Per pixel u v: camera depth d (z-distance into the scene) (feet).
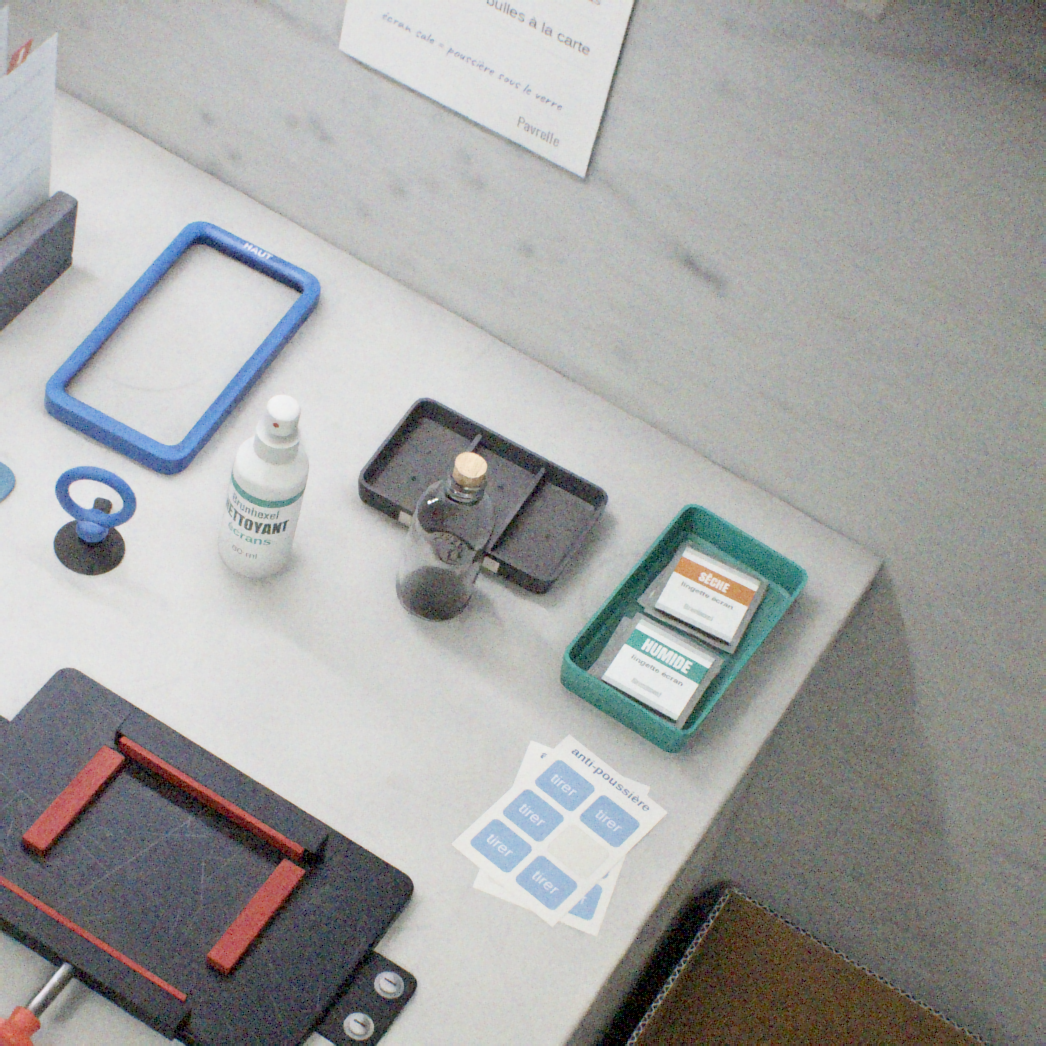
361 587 4.324
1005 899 4.995
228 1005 3.774
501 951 3.949
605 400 4.683
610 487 4.557
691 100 4.169
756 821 5.237
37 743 3.986
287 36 4.541
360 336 4.668
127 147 4.853
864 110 4.007
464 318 4.757
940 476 4.399
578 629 4.353
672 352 4.540
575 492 4.504
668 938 5.471
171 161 4.852
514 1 4.216
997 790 4.814
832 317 4.302
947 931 5.145
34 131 4.370
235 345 4.601
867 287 4.224
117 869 3.877
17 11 4.860
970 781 4.837
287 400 4.053
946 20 3.830
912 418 4.350
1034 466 4.279
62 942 3.744
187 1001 3.766
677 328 4.498
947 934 5.150
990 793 4.829
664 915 4.927
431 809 4.082
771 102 4.089
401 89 4.480
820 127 4.071
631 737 4.237
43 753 3.977
